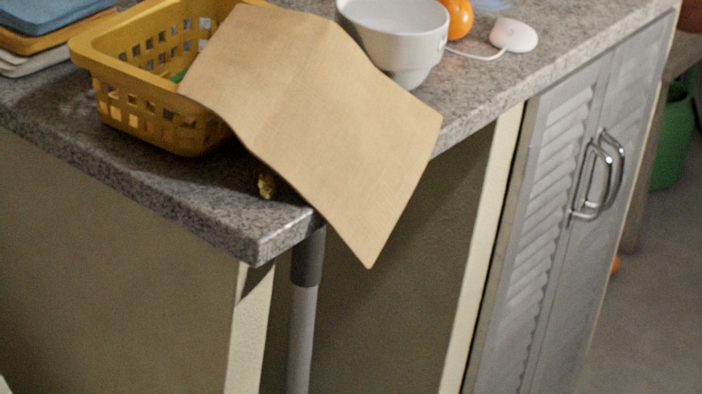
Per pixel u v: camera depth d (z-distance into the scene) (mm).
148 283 1398
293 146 1317
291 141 1317
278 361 2029
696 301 2784
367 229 1348
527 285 1907
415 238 1786
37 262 1504
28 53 1456
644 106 1999
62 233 1458
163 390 1443
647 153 2792
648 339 2661
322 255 1736
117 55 1410
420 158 1419
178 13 1482
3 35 1469
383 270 1840
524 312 1943
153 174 1334
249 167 1362
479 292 1817
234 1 1481
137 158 1356
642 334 2673
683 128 3085
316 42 1404
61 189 1434
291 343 1806
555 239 1931
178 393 1429
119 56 1529
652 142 2776
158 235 1363
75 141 1372
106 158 1351
